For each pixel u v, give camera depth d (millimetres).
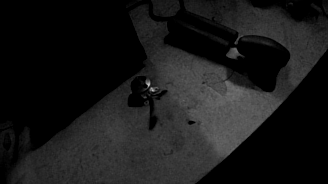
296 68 241
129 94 276
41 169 239
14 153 262
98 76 254
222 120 228
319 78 637
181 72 277
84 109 278
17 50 160
